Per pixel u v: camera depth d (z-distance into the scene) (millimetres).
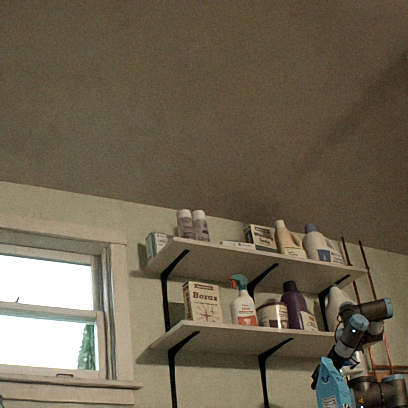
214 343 2104
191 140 2074
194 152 2141
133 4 1500
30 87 1809
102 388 1983
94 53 1677
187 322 1909
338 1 1437
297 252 2401
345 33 1550
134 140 2074
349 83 1755
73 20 1554
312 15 1498
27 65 1717
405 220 2616
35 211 2278
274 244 2421
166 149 2125
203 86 1808
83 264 2366
